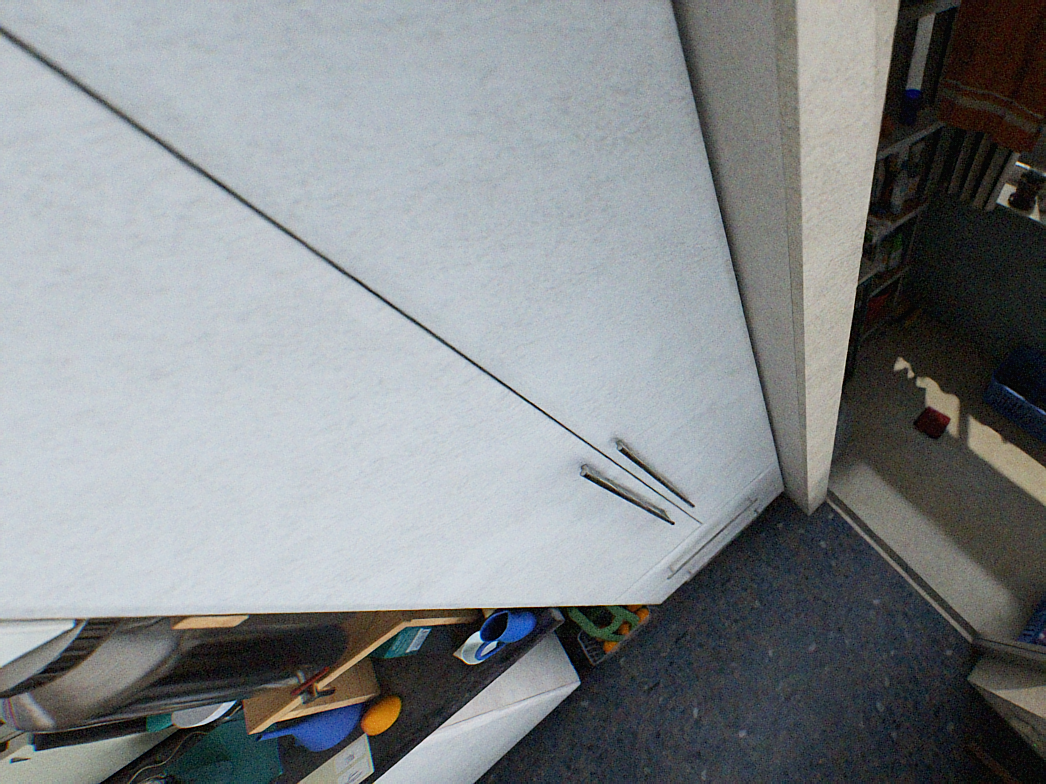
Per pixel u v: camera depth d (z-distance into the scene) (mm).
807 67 306
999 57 1055
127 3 186
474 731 993
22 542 270
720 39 341
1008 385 2306
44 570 286
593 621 1544
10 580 277
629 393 619
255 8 209
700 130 432
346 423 364
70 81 192
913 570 1781
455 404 427
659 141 403
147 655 479
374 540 463
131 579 325
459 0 255
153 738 741
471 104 289
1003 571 1788
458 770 1087
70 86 191
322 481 381
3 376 225
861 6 306
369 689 796
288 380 315
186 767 742
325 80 238
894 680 1556
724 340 711
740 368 817
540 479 599
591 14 305
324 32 228
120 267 229
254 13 210
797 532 1871
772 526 1884
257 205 253
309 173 257
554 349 472
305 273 285
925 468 2064
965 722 1488
